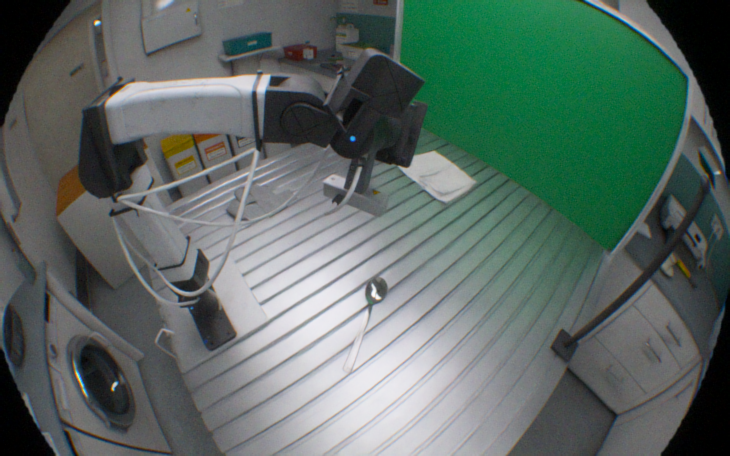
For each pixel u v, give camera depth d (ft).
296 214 2.445
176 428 3.283
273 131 0.849
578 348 3.496
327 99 0.797
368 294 1.897
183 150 5.937
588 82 1.616
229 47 5.248
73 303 2.485
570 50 1.578
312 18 6.521
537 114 2.236
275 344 1.688
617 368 2.815
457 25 2.330
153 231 1.074
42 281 1.744
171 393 3.699
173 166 5.986
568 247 2.213
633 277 2.353
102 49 13.145
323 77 5.763
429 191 2.640
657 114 1.136
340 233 2.285
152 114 0.707
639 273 2.255
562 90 1.882
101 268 4.459
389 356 1.618
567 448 2.938
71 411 1.315
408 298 1.894
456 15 2.255
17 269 2.178
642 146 1.432
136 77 4.557
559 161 2.284
